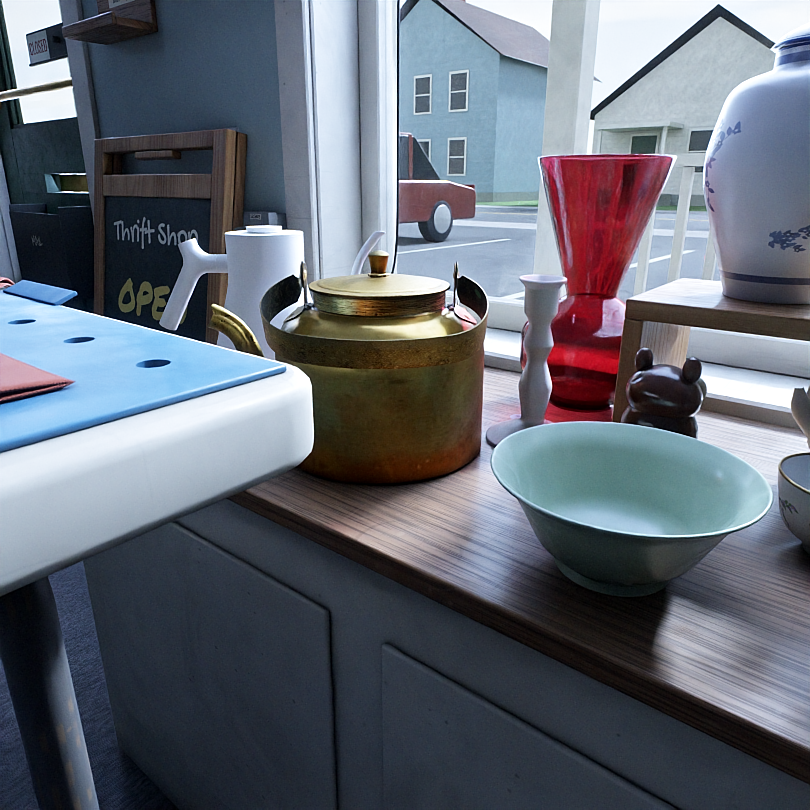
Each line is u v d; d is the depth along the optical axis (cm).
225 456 25.9
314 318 54.7
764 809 32.9
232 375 28.4
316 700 56.9
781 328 49.9
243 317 75.2
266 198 115.8
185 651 72.1
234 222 116.3
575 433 48.4
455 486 54.4
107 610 84.6
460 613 41.3
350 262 116.2
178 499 24.6
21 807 88.8
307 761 60.8
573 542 37.1
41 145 197.0
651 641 36.1
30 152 202.9
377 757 54.2
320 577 52.7
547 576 42.0
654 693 33.6
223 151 112.2
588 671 35.9
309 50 100.0
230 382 27.8
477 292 54.8
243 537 58.9
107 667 92.2
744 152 50.6
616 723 37.4
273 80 107.2
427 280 58.2
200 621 67.7
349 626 51.9
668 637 36.4
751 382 76.2
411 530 47.5
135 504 23.2
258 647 61.2
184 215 122.4
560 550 38.9
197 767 78.7
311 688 56.9
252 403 26.7
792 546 45.5
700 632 36.8
